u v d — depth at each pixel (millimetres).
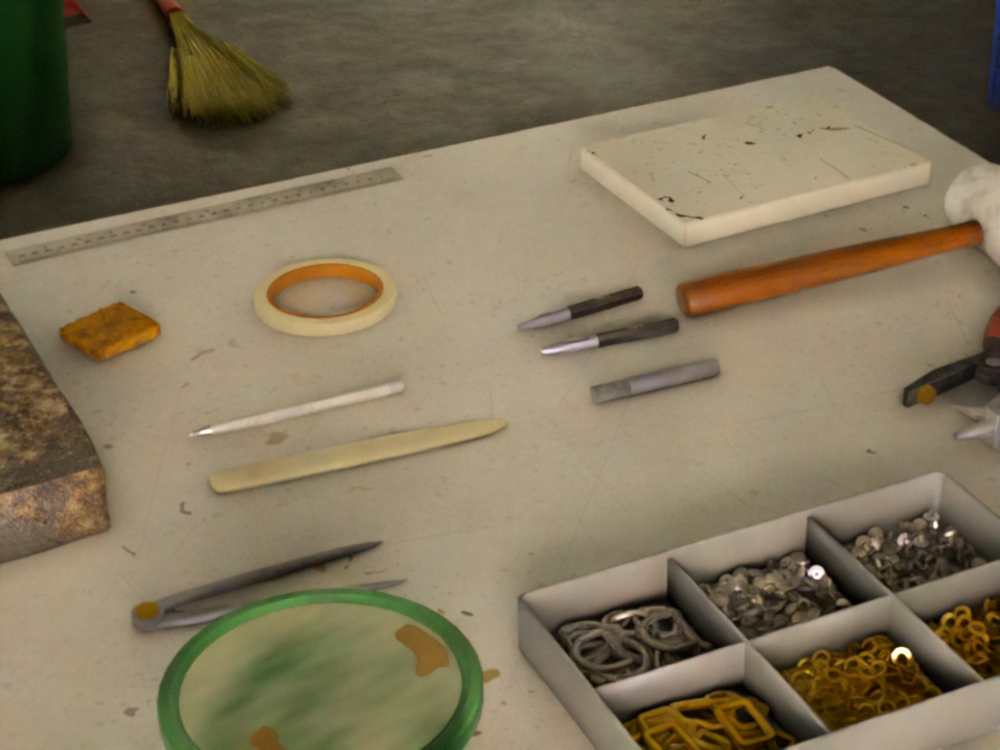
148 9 4167
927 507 1172
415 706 926
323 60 3895
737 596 1105
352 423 1294
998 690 1006
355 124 3625
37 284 1472
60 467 1176
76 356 1379
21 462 1181
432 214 1553
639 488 1220
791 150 1587
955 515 1160
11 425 1217
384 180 1606
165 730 912
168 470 1253
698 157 1581
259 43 3983
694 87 3726
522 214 1549
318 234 1529
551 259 1483
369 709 925
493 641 1096
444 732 907
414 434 1270
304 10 4135
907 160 1565
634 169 1565
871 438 1261
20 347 1300
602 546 1170
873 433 1266
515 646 1092
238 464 1256
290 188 1601
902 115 1689
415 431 1273
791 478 1225
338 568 1159
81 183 3442
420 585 1142
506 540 1178
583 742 1023
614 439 1268
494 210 1556
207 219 1555
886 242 1422
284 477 1235
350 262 1467
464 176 1611
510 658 1083
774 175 1548
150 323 1394
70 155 3544
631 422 1285
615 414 1294
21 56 3353
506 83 3769
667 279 1450
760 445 1257
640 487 1221
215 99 3660
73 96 3776
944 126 3541
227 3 4184
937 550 1150
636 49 3897
